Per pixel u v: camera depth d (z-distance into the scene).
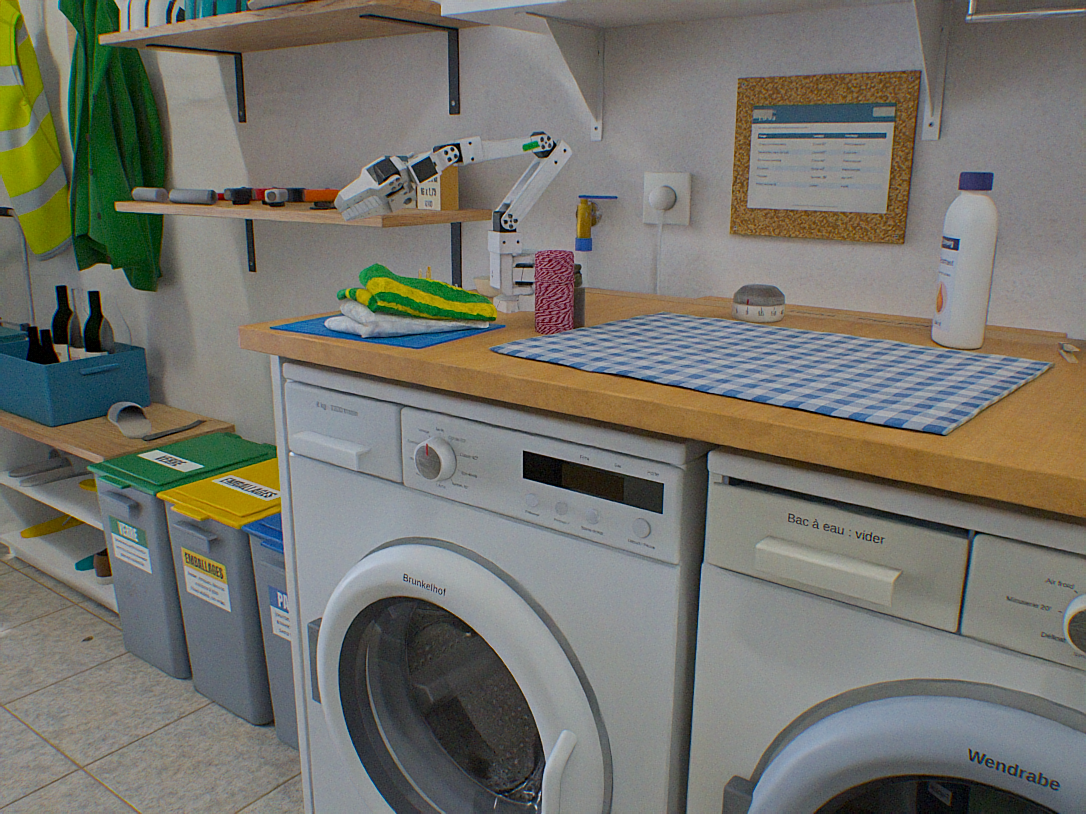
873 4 1.248
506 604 1.020
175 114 2.262
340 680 1.223
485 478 1.034
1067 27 1.123
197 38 1.814
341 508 1.207
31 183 2.504
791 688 0.858
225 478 1.950
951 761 0.729
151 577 1.992
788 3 1.252
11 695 1.970
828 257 1.365
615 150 1.543
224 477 1.956
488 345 1.078
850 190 1.315
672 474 0.885
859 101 1.283
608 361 0.979
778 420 0.773
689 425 0.821
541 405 0.918
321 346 1.102
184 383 2.483
